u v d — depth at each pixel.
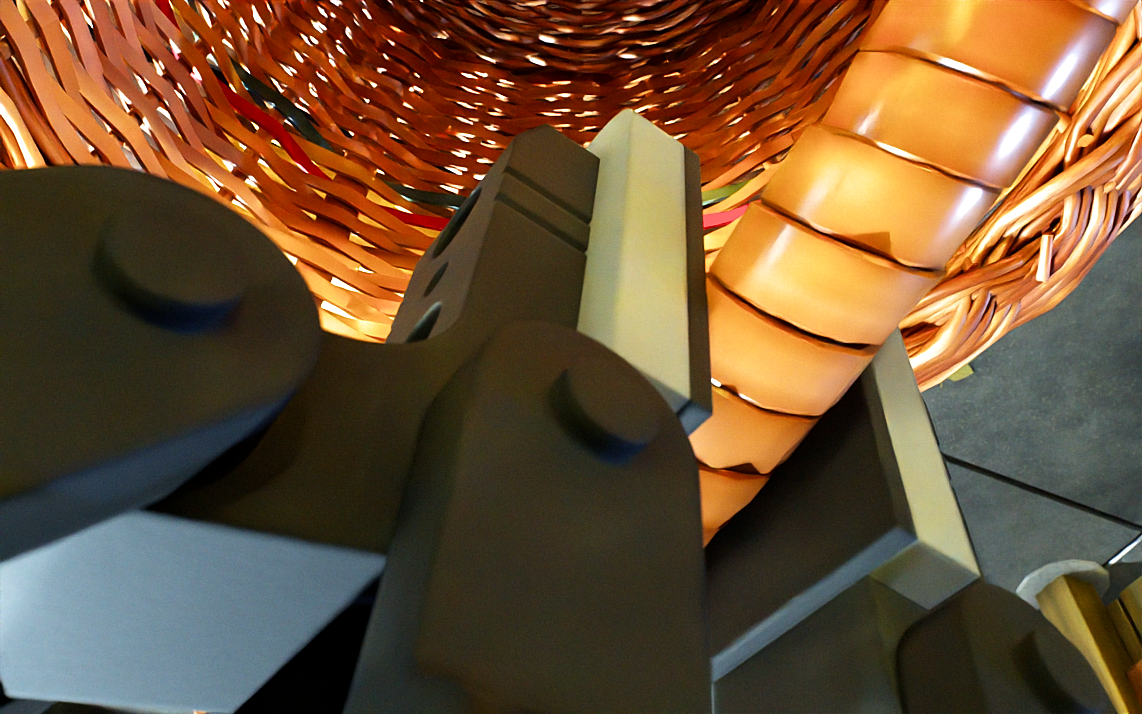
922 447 0.069
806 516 0.067
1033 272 0.214
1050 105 0.059
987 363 1.606
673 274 0.065
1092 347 1.588
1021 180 0.212
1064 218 0.206
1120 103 0.195
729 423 0.065
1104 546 1.867
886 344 0.079
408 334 0.066
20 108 0.196
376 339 0.245
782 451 0.067
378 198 0.544
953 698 0.052
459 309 0.056
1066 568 1.896
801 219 0.061
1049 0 0.055
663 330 0.059
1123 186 0.204
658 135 0.081
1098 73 0.198
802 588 0.064
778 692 0.063
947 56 0.057
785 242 0.061
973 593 0.057
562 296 0.063
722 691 0.067
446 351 0.052
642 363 0.055
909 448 0.068
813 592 0.063
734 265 0.064
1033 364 1.608
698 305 0.064
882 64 0.059
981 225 0.220
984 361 1.603
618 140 0.079
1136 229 1.459
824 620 0.063
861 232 0.060
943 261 0.062
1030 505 1.800
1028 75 0.057
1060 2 0.055
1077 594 1.873
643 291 0.061
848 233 0.060
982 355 1.596
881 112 0.059
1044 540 1.856
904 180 0.059
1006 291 0.218
